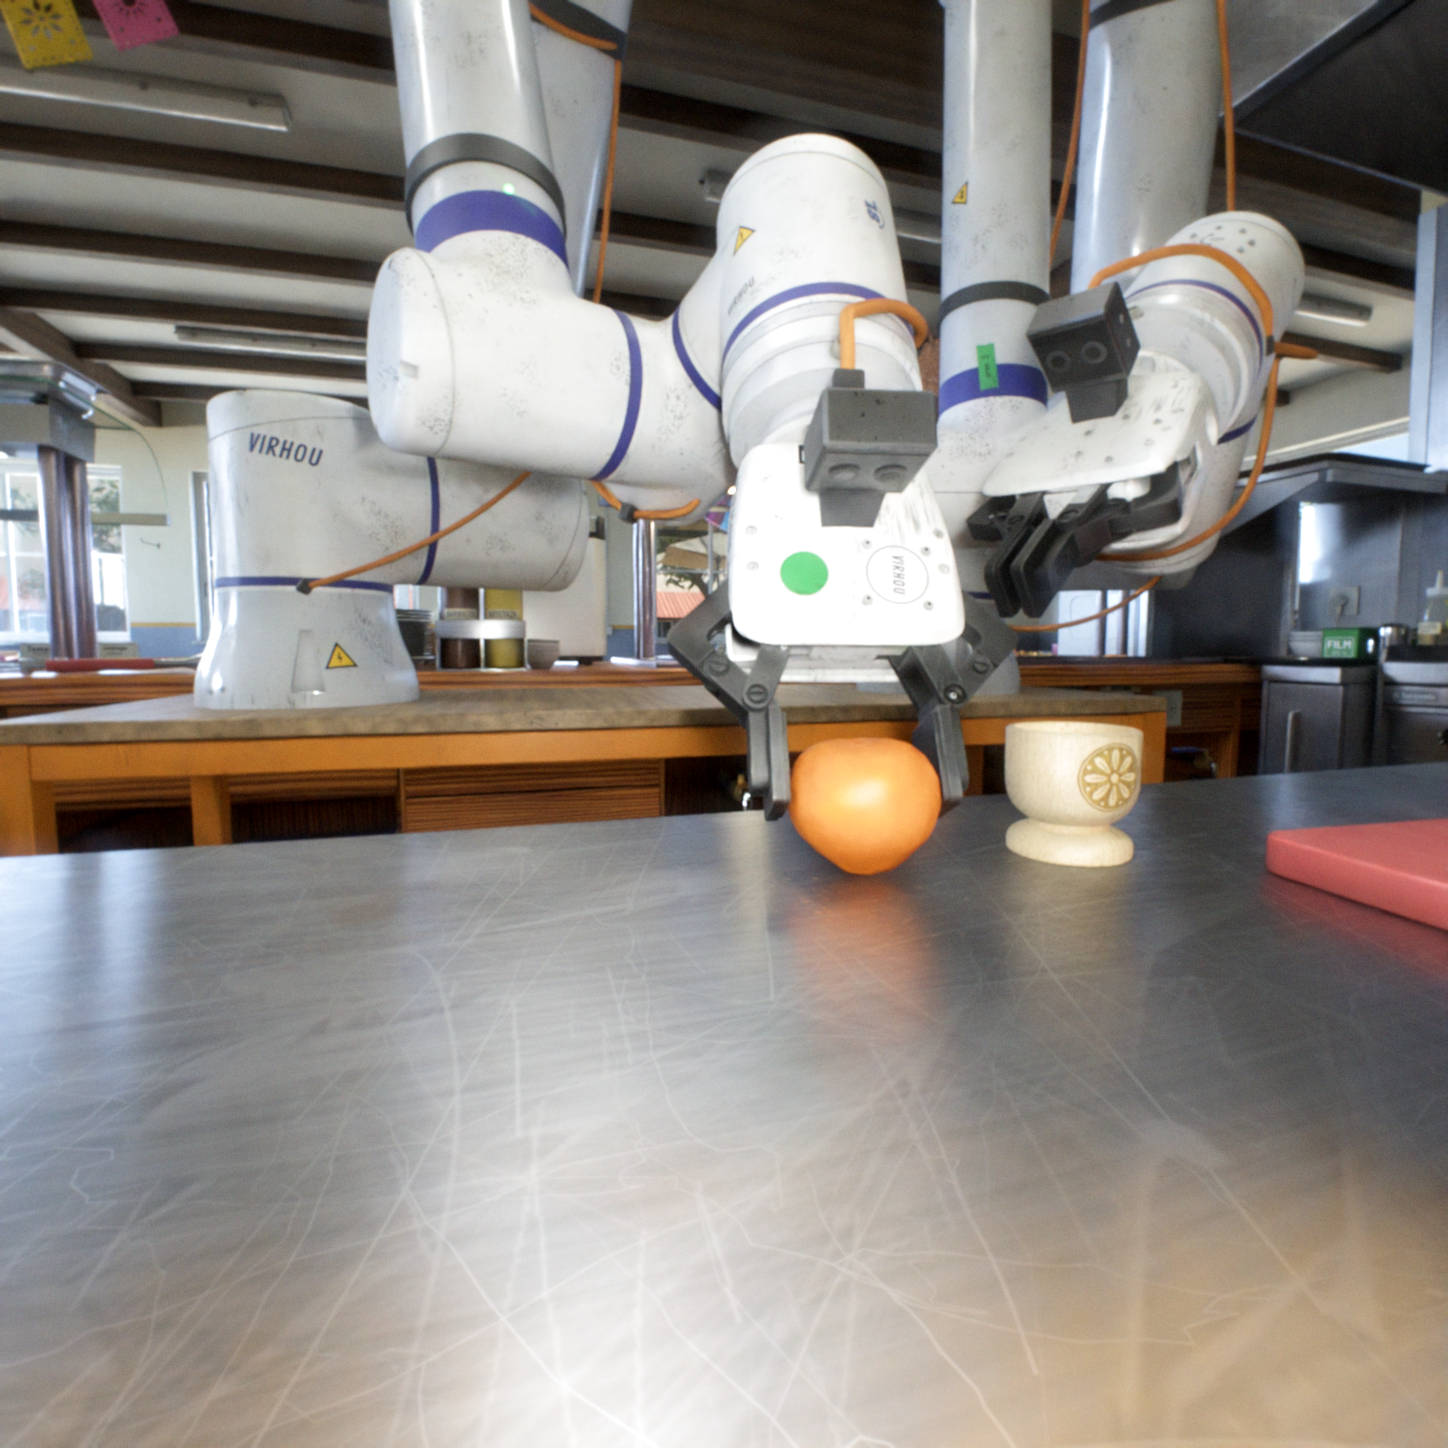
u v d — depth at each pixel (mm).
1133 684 1656
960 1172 124
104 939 222
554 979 198
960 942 223
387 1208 116
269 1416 83
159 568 6088
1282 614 2221
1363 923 235
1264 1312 96
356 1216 114
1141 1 594
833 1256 107
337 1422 82
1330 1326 94
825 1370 89
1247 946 218
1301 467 1810
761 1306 99
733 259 372
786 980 198
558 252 411
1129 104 631
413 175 397
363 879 283
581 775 1294
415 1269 104
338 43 2359
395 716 590
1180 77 610
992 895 265
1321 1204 115
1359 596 2094
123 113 2714
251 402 636
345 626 680
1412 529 1971
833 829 270
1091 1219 113
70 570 1403
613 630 7228
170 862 303
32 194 3190
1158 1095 145
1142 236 669
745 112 2756
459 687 1205
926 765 279
